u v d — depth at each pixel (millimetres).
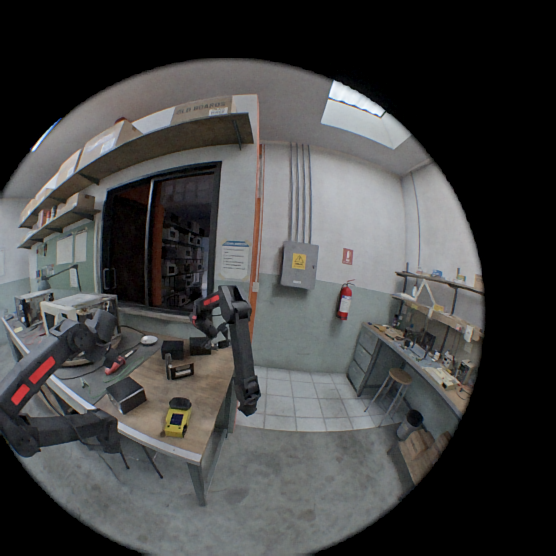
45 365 183
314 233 1825
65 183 767
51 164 1008
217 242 933
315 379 2117
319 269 1930
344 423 1319
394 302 1757
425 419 773
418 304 1135
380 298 1808
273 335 2279
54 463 525
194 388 686
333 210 1679
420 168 667
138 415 497
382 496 404
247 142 703
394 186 1270
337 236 1763
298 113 881
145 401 567
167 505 611
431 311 904
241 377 549
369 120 670
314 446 1127
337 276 1896
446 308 786
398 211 1384
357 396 1674
